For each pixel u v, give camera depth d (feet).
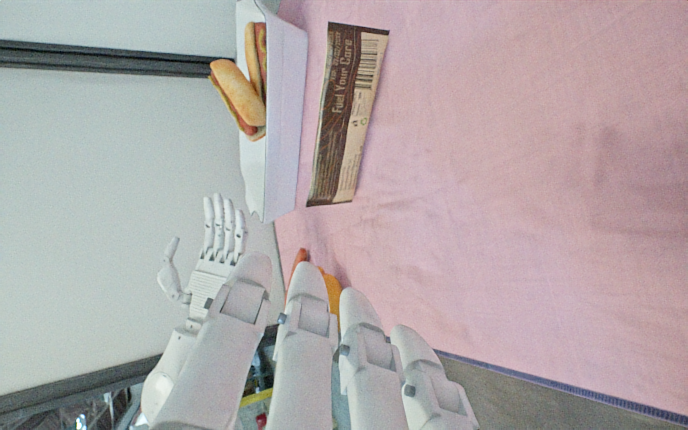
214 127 2.673
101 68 2.383
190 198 2.495
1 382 1.897
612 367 0.526
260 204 2.168
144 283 2.270
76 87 2.341
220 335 0.231
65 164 2.225
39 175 2.157
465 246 0.783
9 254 2.021
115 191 2.309
